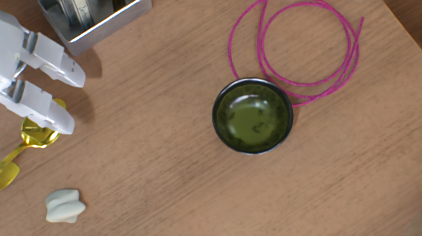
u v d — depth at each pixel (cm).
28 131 106.7
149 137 106.9
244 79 104.3
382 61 109.1
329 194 105.0
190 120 107.4
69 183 105.6
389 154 106.1
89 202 105.0
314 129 107.0
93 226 104.3
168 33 110.2
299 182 105.4
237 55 109.4
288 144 106.6
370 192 105.0
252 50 109.6
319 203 104.7
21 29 94.0
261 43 109.4
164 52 109.6
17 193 105.3
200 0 111.3
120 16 106.9
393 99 107.8
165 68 109.1
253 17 110.6
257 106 106.7
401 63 109.0
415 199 104.8
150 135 107.0
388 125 107.0
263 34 109.7
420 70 108.7
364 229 103.9
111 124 107.4
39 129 107.1
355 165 105.8
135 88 108.5
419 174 105.5
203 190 105.2
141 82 108.6
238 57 109.3
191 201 104.9
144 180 105.6
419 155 106.1
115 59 109.4
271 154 106.3
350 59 108.8
